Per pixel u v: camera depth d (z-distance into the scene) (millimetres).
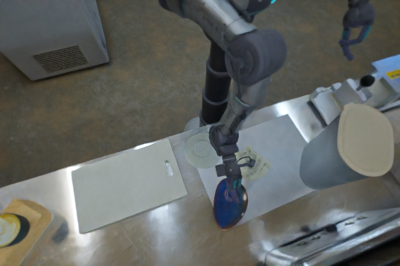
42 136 1770
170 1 413
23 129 1795
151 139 1767
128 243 647
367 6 428
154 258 631
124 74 2032
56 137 1768
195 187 715
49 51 1755
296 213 684
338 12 2406
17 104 1891
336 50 2176
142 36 2232
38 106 1885
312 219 678
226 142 532
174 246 644
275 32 359
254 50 332
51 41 1691
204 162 737
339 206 694
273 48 344
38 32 1600
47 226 657
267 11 2402
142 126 1814
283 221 675
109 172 714
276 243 650
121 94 1941
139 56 2123
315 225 671
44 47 1715
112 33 2246
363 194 710
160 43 2194
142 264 625
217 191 699
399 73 719
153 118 1845
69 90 1955
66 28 1641
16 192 704
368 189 717
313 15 2382
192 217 677
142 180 704
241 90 404
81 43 1788
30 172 1650
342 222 675
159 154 741
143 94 1943
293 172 737
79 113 1859
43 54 1760
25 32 1570
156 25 2298
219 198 694
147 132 1792
